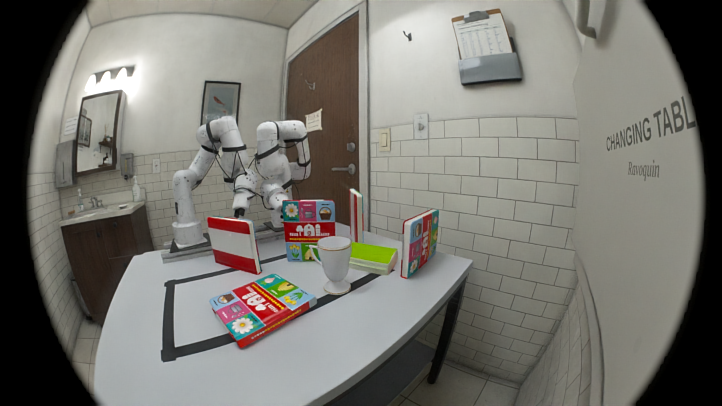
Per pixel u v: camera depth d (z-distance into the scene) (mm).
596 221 227
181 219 576
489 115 671
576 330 305
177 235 561
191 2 794
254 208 1821
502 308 681
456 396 615
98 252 484
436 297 455
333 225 653
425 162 894
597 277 172
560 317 487
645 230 66
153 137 1049
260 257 668
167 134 1144
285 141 782
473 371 746
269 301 387
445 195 845
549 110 501
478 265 761
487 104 668
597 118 208
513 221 650
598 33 93
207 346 245
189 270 499
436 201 879
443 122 806
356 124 1174
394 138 994
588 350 183
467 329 798
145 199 1048
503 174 663
